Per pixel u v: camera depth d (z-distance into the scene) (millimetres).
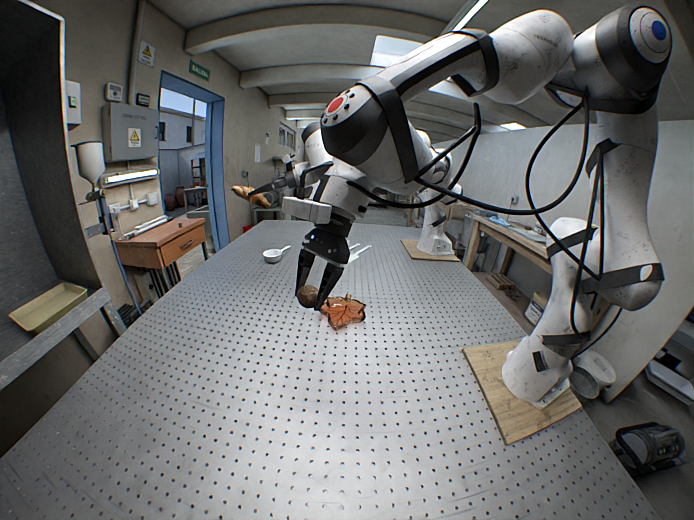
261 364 408
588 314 225
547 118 1834
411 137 202
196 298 584
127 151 655
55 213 213
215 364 378
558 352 257
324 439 274
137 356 316
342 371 421
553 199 1412
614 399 608
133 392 234
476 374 393
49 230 227
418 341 516
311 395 357
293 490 182
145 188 945
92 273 307
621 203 142
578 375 713
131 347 330
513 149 1884
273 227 1367
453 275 881
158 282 1032
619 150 125
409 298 703
